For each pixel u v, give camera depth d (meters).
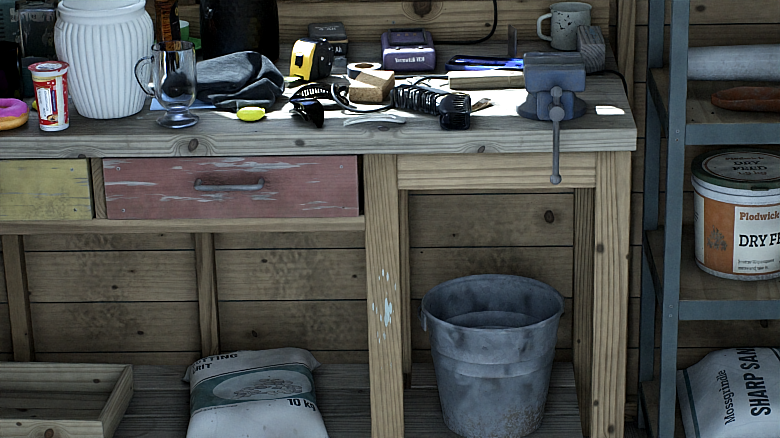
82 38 3.042
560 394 3.622
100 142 3.037
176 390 3.696
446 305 3.544
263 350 3.643
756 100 3.216
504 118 3.067
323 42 3.308
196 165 3.058
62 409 3.599
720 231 3.395
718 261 3.422
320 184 3.062
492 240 3.788
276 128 3.046
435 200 3.760
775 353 3.676
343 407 3.591
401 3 3.545
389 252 3.128
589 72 3.303
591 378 3.223
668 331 3.353
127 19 3.059
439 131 3.009
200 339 3.895
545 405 3.491
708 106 3.306
